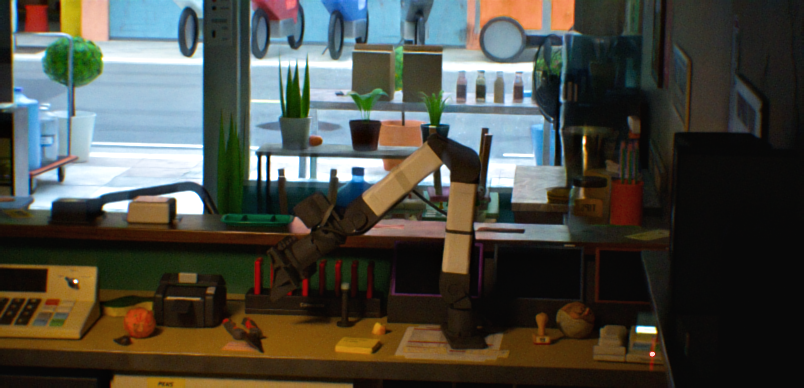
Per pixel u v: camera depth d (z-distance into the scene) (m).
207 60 9.299
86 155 12.711
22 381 3.984
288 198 9.468
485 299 4.215
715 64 4.084
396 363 3.899
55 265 4.192
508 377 3.886
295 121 9.012
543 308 4.209
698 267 2.555
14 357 3.958
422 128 9.008
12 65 9.425
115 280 4.526
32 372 4.000
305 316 4.284
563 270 4.245
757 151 2.542
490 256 4.449
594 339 4.117
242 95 9.405
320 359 3.909
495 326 4.219
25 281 4.180
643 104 6.714
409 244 4.286
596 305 4.198
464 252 4.050
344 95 9.036
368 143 9.030
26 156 9.375
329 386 3.938
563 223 5.353
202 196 5.961
